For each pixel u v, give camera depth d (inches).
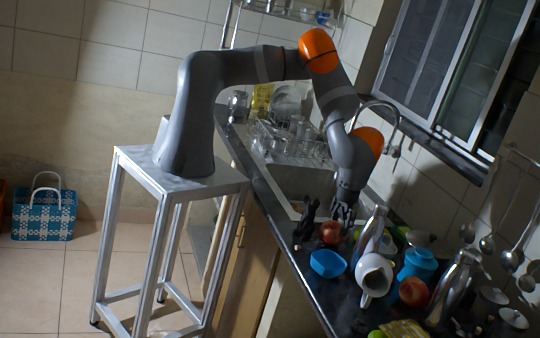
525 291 53.66
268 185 78.28
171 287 92.23
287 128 104.52
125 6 97.35
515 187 56.84
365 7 98.24
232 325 80.41
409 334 52.55
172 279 102.96
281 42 110.46
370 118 91.31
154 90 106.23
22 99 99.15
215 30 104.76
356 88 98.78
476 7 75.98
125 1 96.96
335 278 59.00
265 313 70.14
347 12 104.77
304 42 64.68
